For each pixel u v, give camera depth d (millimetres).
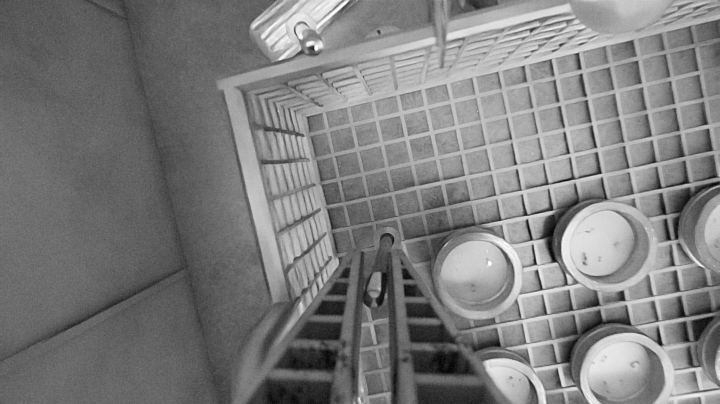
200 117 250
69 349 165
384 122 241
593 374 232
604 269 228
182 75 249
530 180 236
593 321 238
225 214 253
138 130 238
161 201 245
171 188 255
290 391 96
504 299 223
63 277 169
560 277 238
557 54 225
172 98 251
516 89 233
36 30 182
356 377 111
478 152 237
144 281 216
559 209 230
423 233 243
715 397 235
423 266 244
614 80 225
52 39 190
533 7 135
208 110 249
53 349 158
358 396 236
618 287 217
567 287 233
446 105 237
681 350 235
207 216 254
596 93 230
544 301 237
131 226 215
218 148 250
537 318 235
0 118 157
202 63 248
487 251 230
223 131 250
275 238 150
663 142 228
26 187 162
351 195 245
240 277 255
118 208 209
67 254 174
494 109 235
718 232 221
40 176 169
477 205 239
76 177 187
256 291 254
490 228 239
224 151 250
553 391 237
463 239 222
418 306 129
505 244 220
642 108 228
